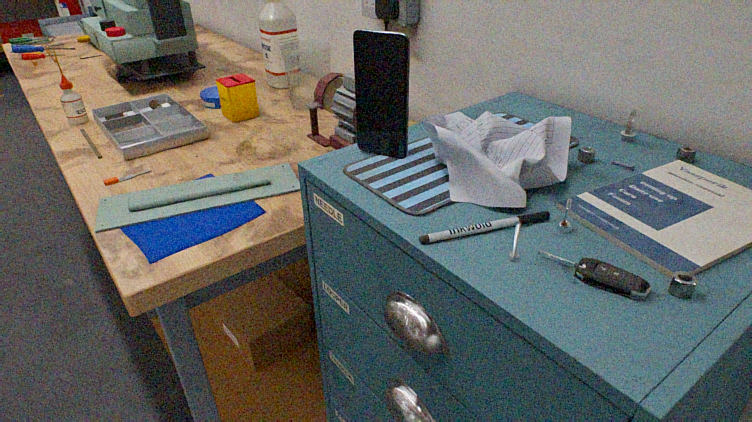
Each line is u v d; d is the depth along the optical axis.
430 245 0.510
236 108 1.157
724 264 0.473
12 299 1.954
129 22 1.267
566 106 0.825
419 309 0.542
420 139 0.723
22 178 2.819
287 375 1.364
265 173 0.916
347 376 0.800
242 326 1.359
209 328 1.521
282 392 1.318
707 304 0.428
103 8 1.438
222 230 0.791
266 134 1.110
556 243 0.508
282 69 1.343
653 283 0.453
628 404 0.355
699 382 0.370
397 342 0.623
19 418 1.500
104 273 2.078
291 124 1.156
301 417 1.253
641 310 0.424
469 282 0.460
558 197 0.584
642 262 0.479
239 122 1.174
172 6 1.261
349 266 0.655
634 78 0.720
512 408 0.470
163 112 1.198
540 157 0.573
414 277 0.533
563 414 0.416
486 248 0.503
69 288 2.002
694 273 0.460
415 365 0.599
